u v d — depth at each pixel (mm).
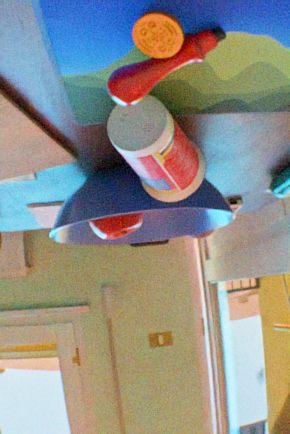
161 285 1844
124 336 1762
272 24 209
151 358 1762
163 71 220
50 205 610
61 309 1703
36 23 191
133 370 1735
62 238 529
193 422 1726
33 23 191
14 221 713
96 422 1648
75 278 1778
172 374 1762
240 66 261
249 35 221
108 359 1726
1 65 226
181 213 596
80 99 288
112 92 224
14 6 172
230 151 458
